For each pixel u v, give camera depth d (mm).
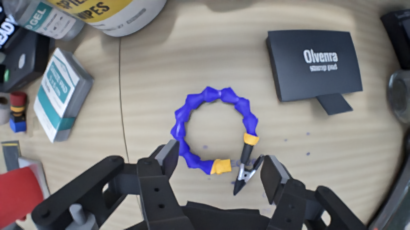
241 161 158
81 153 184
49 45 171
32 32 140
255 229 52
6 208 95
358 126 161
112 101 174
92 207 52
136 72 170
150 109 172
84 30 169
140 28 160
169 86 169
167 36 165
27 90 185
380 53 149
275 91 164
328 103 135
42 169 192
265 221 56
